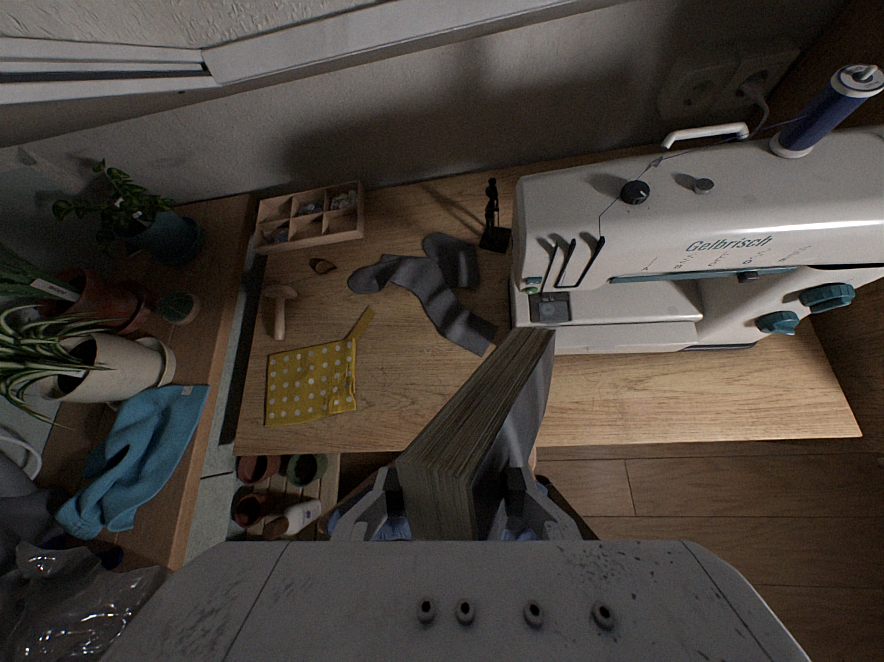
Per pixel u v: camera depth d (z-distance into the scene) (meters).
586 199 0.266
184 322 0.592
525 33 0.443
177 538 0.478
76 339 0.504
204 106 0.523
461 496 0.120
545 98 0.535
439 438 0.142
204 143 0.590
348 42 0.302
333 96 0.517
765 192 0.239
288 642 0.081
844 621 0.867
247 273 0.706
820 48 0.450
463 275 0.551
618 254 0.267
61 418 0.584
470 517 0.124
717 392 0.453
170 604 0.088
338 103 0.528
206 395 0.540
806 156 0.242
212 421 0.586
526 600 0.090
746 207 0.237
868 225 0.228
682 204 0.247
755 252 0.259
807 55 0.468
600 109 0.559
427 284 0.589
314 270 0.654
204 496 0.555
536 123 0.580
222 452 0.601
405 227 0.649
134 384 0.519
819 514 0.948
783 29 0.452
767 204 0.235
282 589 0.093
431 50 0.459
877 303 0.411
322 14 0.300
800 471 0.989
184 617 0.086
